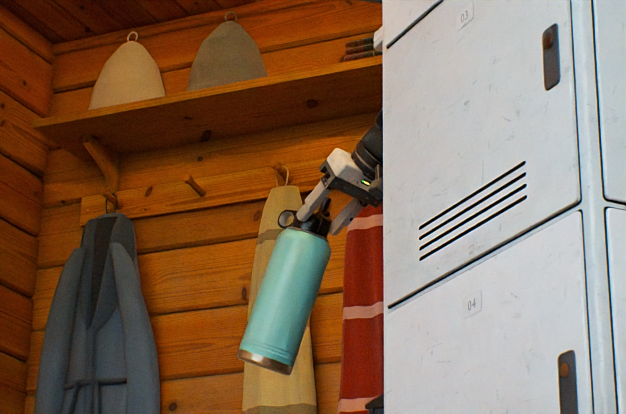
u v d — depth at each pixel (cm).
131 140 377.0
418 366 146.9
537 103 134.9
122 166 385.5
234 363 352.2
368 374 328.4
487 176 140.8
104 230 370.1
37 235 389.0
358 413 325.5
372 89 347.4
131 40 398.5
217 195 368.1
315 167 359.2
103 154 378.7
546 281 128.7
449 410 140.0
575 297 124.3
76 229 384.7
